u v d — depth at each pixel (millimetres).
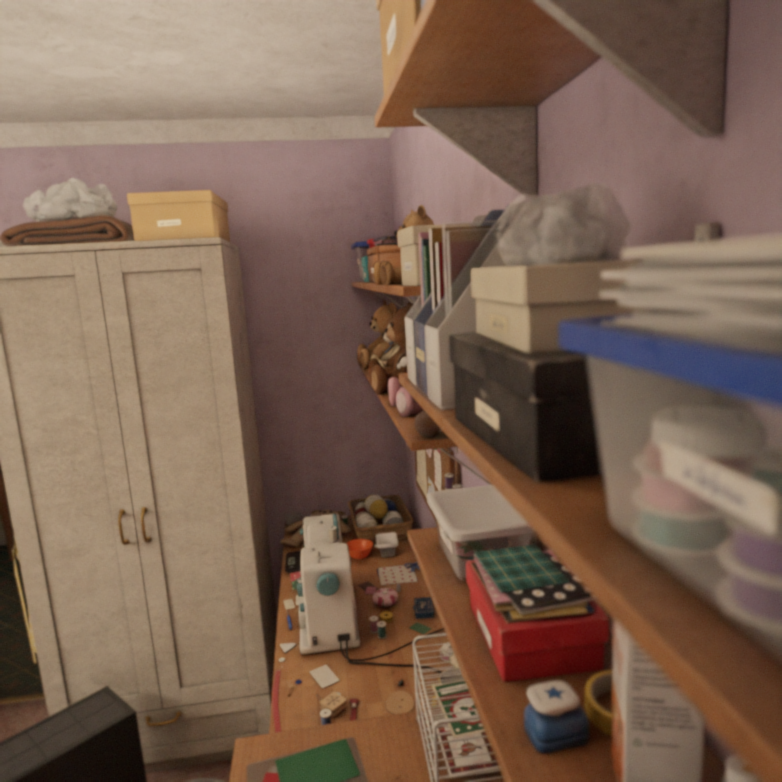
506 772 636
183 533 2172
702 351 276
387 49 978
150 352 2042
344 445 2789
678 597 351
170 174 2474
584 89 840
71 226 2064
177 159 2468
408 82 840
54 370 2008
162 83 1967
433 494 1150
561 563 892
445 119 985
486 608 817
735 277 289
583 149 858
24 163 2389
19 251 1919
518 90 908
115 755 1979
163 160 2461
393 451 2829
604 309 566
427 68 786
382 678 1677
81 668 2206
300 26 1581
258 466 2612
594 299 559
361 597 2103
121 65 1787
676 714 549
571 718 659
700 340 294
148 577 2174
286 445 2749
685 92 562
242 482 2162
